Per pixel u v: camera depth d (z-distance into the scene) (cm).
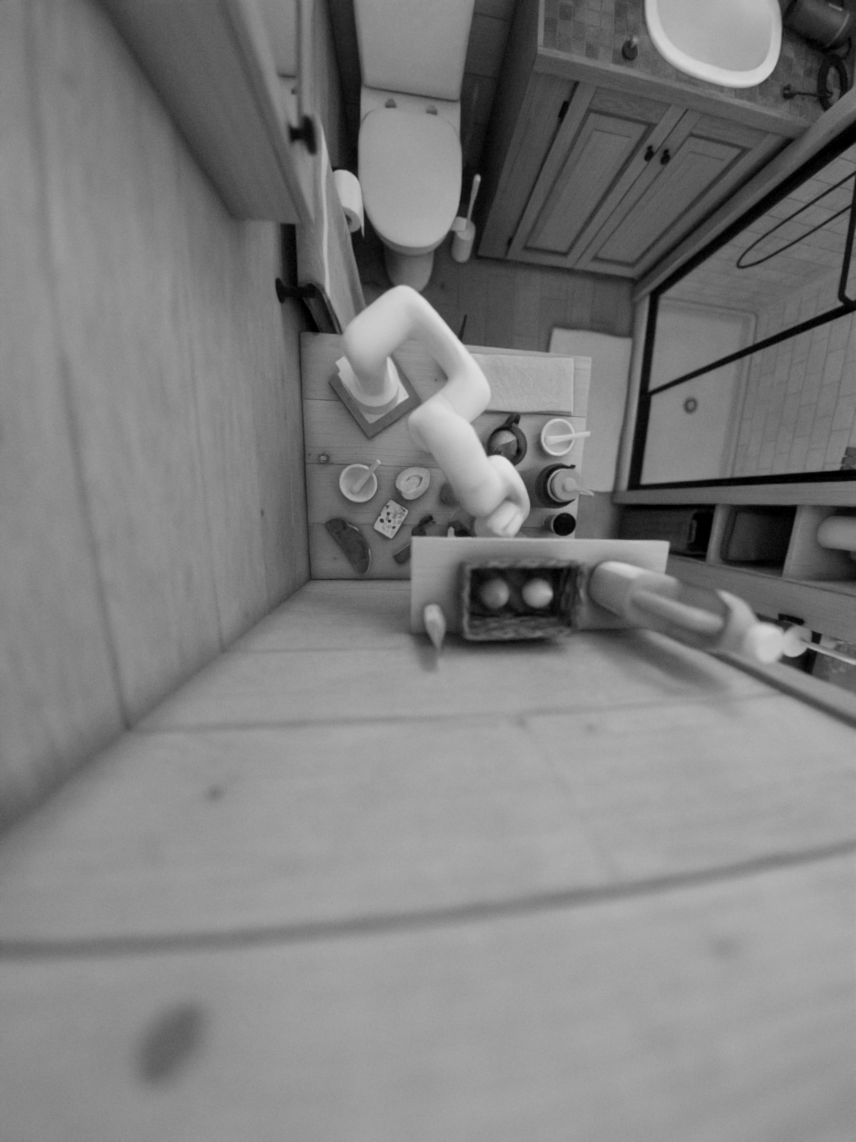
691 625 36.9
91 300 25.3
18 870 17.6
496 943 15.7
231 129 34.0
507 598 48.8
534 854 20.0
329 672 41.3
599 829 21.7
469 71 112.3
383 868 19.0
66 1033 11.9
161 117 31.3
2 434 19.7
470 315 161.3
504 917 16.8
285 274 67.6
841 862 19.2
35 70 19.8
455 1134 10.3
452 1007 13.5
